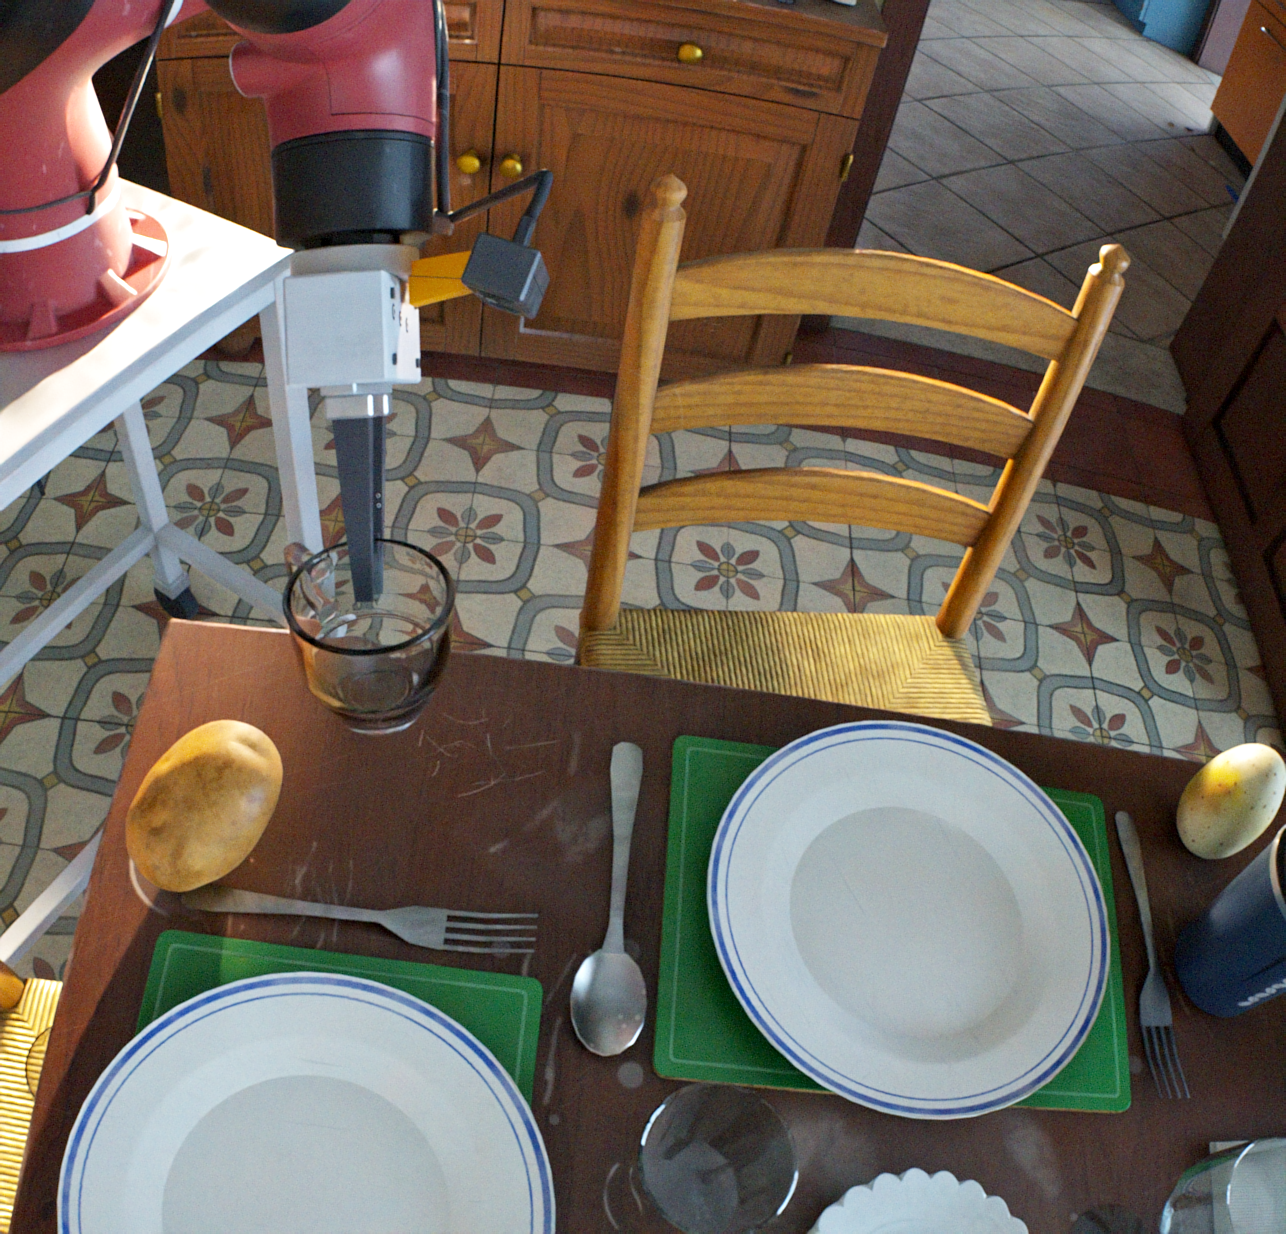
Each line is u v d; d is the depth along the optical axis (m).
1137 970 0.687
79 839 1.477
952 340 2.114
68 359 0.843
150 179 1.760
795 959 0.655
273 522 1.740
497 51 1.312
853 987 0.654
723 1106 0.628
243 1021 0.599
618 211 1.544
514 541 1.764
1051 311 0.860
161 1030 0.589
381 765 0.702
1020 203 2.430
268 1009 0.603
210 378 1.876
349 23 0.419
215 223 0.936
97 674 1.592
